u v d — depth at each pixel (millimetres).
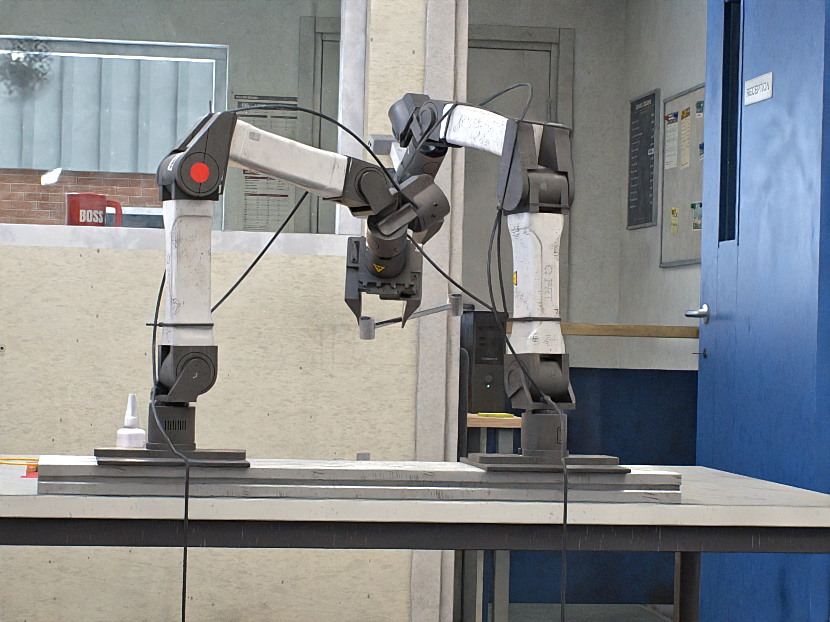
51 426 4030
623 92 7884
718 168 5205
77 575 4035
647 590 6539
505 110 7821
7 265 4020
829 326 4492
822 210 4491
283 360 4093
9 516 2650
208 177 2751
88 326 4041
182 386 2741
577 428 6512
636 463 6538
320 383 4103
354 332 4113
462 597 6125
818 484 4486
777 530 2822
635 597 6534
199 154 2746
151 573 4054
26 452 4023
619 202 7879
